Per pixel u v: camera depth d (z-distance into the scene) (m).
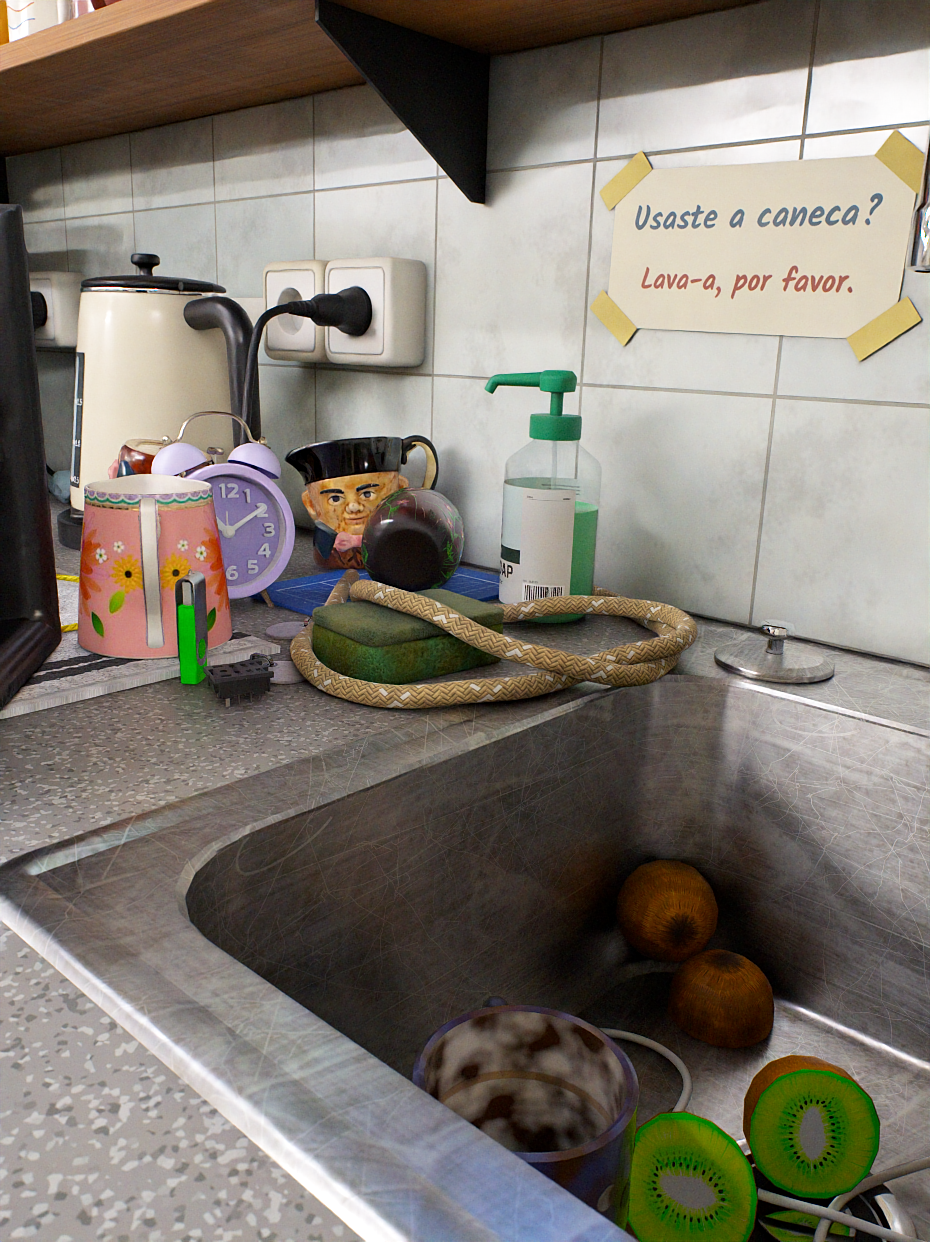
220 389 0.854
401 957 0.450
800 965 0.557
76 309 1.174
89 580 0.560
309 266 0.857
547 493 0.641
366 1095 0.246
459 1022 0.398
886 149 0.570
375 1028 0.443
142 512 0.514
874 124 0.574
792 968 0.560
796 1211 0.425
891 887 0.519
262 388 0.989
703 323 0.663
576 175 0.710
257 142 0.931
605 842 0.562
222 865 0.369
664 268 0.675
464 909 0.478
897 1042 0.525
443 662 0.561
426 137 0.711
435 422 0.842
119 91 0.889
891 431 0.597
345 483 0.781
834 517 0.629
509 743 0.486
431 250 0.812
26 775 0.422
